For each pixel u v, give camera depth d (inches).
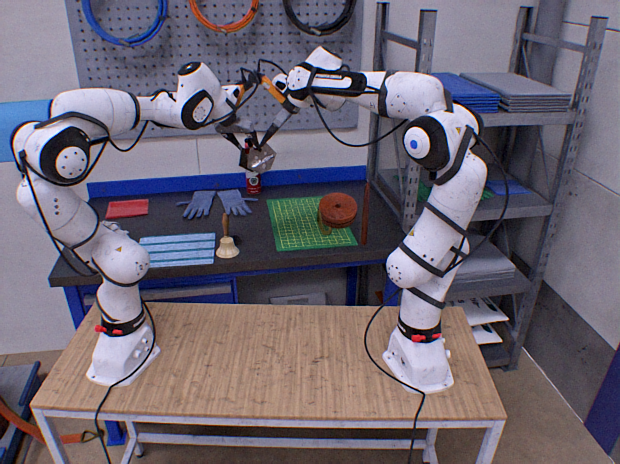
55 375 51.44
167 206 81.80
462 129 40.60
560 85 83.52
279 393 49.82
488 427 48.86
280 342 56.83
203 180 87.12
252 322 60.07
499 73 83.17
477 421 47.28
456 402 48.60
